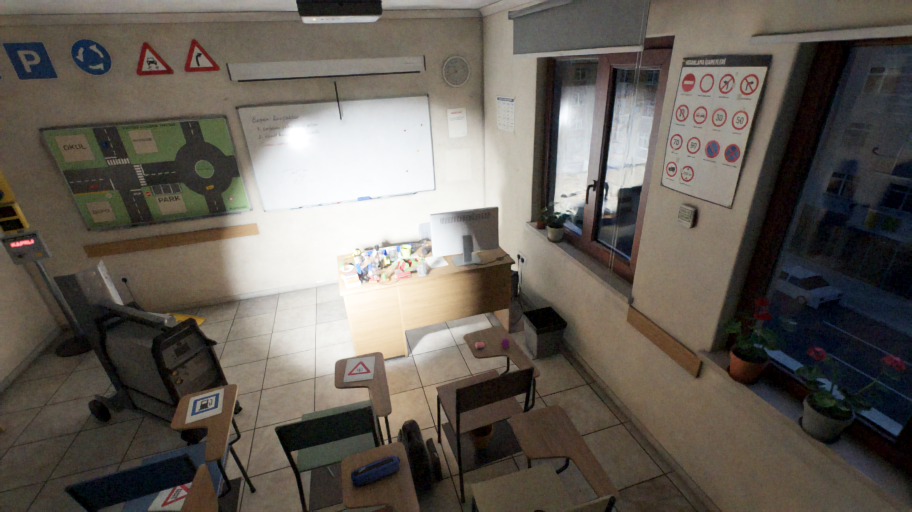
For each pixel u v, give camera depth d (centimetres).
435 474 235.2
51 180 351.7
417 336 371.6
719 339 200.0
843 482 152.3
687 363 215.3
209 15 334.7
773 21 131.1
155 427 288.1
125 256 393.4
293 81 374.7
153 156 365.3
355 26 371.3
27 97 325.0
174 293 421.3
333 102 390.4
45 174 348.8
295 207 419.7
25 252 331.9
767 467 181.9
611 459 250.0
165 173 373.4
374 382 219.6
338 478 226.7
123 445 275.2
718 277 189.6
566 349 346.1
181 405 210.3
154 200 379.8
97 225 374.5
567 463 193.7
